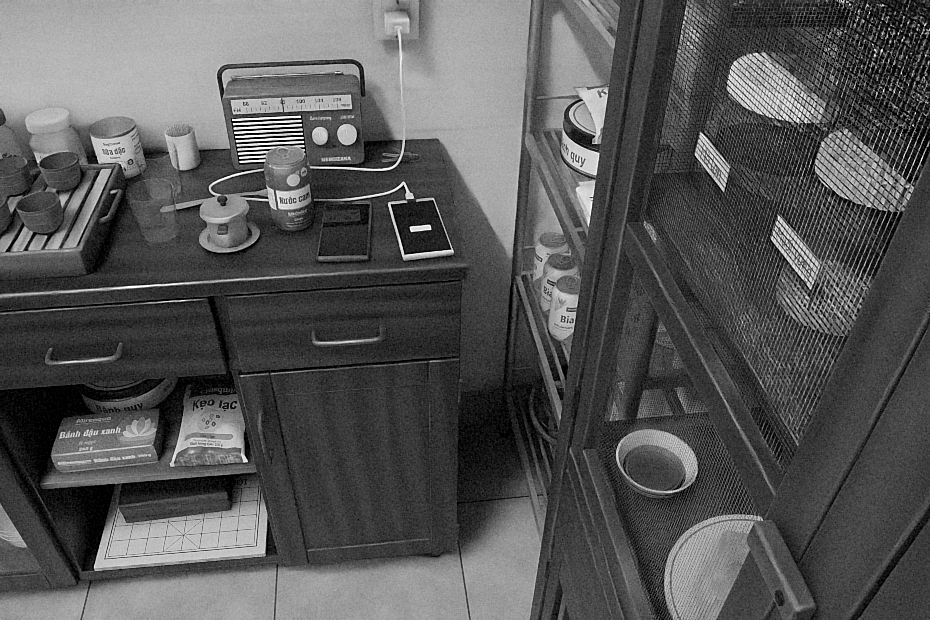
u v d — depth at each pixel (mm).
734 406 459
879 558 315
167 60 1263
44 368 1118
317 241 1135
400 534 1513
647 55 539
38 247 1042
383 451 1344
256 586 1585
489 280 1657
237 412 1428
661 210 614
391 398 1261
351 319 1136
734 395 466
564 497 888
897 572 305
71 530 1448
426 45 1307
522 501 1767
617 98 598
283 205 1116
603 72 1381
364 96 1286
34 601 1541
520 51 1336
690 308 532
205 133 1356
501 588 1592
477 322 1730
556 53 1346
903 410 295
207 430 1378
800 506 378
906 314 291
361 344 1170
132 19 1213
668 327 544
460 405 1887
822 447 355
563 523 903
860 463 325
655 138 573
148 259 1093
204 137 1361
